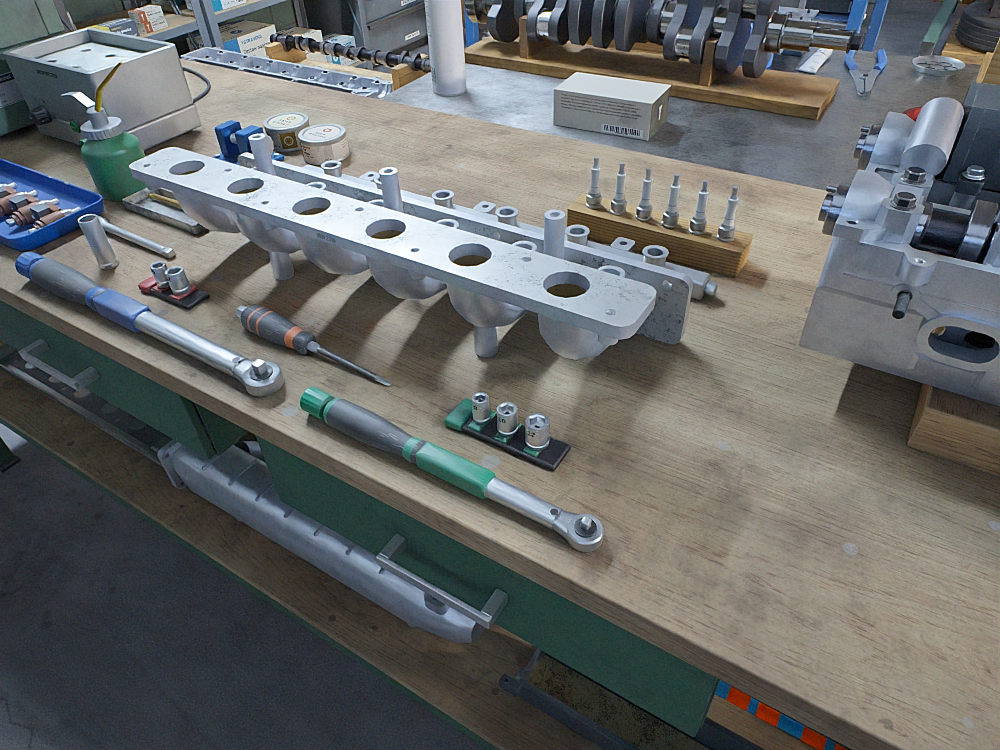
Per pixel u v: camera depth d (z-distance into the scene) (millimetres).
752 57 1144
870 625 447
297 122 1054
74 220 885
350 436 587
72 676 1355
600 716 897
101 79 974
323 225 638
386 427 570
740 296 726
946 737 395
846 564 482
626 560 491
